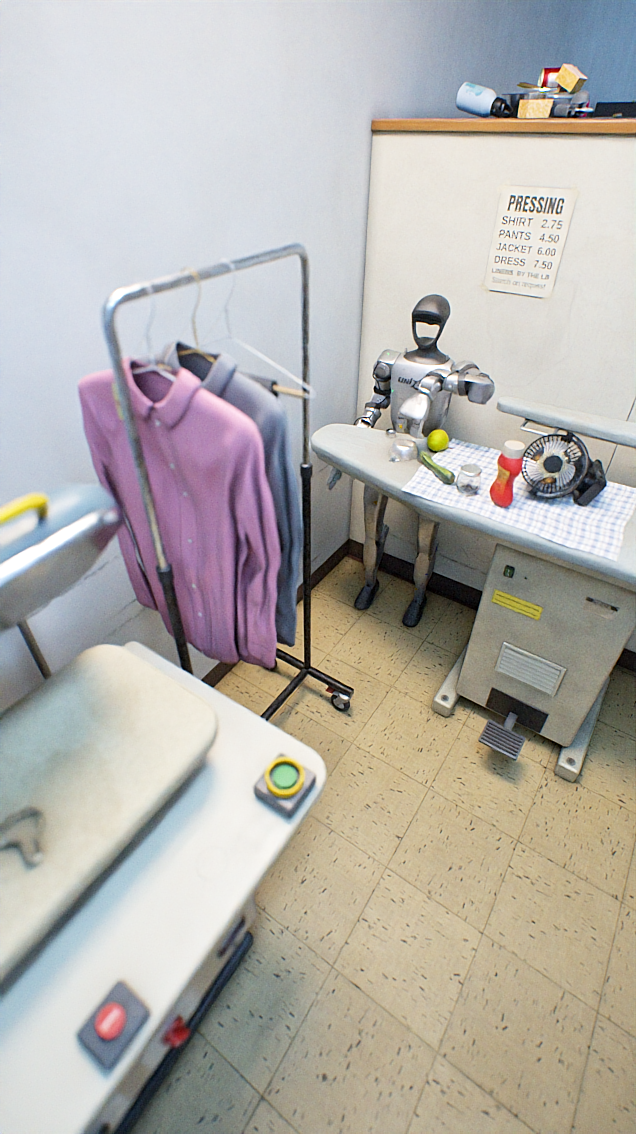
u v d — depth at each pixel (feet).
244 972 4.759
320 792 3.443
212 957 2.894
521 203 5.236
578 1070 4.266
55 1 2.972
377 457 5.812
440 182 5.542
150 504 3.464
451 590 8.370
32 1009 2.576
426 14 5.684
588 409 5.886
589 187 4.893
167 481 3.735
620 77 12.287
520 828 5.707
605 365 5.570
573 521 4.889
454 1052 4.350
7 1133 2.263
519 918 5.070
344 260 6.076
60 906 2.520
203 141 4.047
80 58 3.173
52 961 2.722
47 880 2.556
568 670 5.551
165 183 3.916
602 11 9.854
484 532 4.992
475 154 5.247
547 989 4.660
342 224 5.807
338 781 6.114
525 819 5.779
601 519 4.911
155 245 4.033
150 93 3.588
